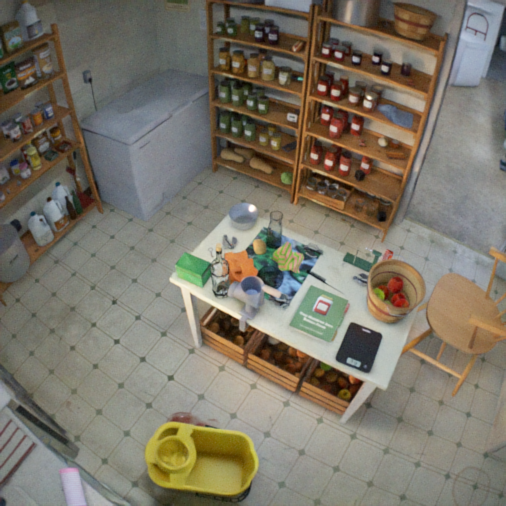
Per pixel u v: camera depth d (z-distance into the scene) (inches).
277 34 96.91
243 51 107.93
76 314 103.76
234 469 77.34
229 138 129.30
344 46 91.21
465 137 171.35
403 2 80.26
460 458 76.31
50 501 41.62
